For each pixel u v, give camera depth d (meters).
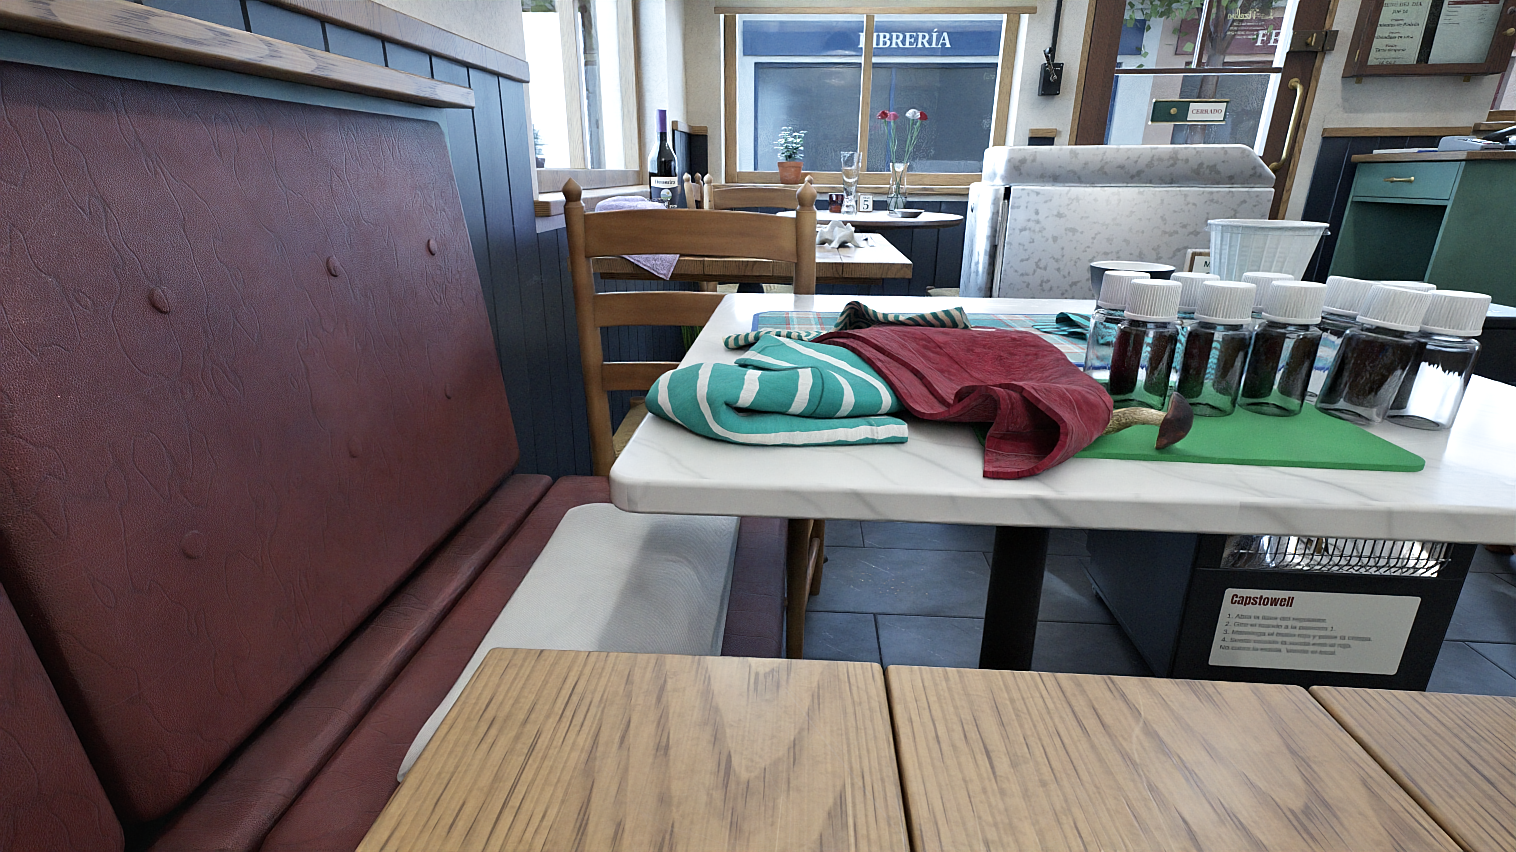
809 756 0.217
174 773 0.521
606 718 0.231
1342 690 0.250
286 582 0.634
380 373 0.790
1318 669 1.278
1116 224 1.799
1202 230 1.752
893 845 0.189
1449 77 3.039
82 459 0.475
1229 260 0.785
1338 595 1.231
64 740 0.454
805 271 1.057
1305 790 0.210
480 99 1.173
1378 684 1.281
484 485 0.999
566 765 0.213
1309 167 3.168
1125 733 0.229
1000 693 0.245
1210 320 0.495
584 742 0.221
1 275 0.440
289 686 0.630
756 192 2.393
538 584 0.813
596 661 0.257
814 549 1.582
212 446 0.572
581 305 1.110
